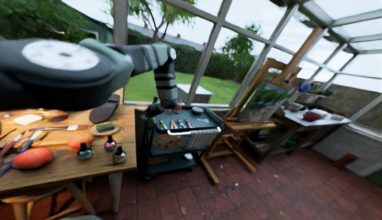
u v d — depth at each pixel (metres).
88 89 0.147
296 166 1.731
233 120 1.102
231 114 1.127
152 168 1.075
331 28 1.322
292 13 1.062
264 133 1.703
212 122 1.020
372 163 1.745
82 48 0.163
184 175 1.229
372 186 1.672
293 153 2.030
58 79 0.125
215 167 1.408
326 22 1.245
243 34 1.045
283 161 1.775
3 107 0.123
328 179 1.618
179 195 1.042
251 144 1.736
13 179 0.372
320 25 1.306
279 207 1.127
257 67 1.315
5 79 0.110
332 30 1.356
